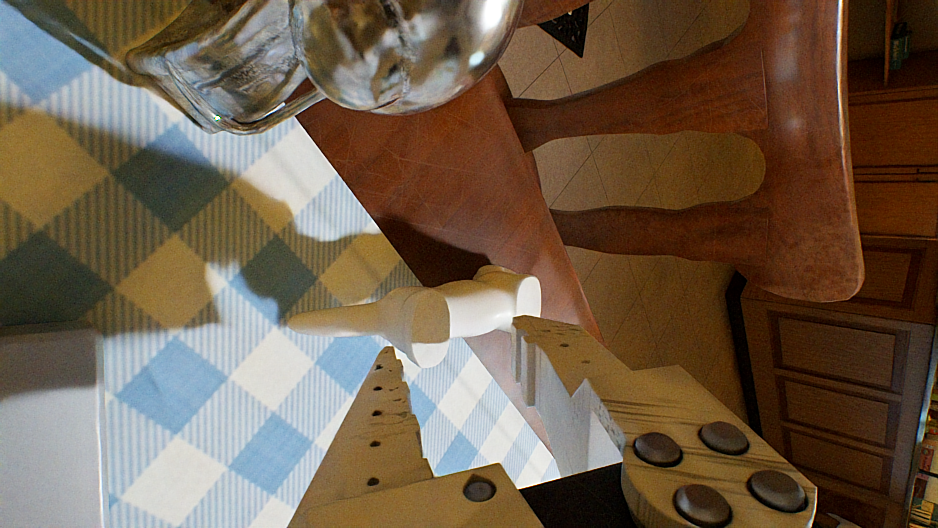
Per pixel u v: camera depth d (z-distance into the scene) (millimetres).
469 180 190
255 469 143
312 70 68
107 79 108
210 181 126
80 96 105
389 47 61
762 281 537
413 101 71
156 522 126
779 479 58
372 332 146
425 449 191
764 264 532
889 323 2177
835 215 483
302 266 146
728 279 2738
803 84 445
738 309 2739
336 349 158
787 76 447
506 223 209
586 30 1504
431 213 179
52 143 103
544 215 227
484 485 67
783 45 432
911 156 3063
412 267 176
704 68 475
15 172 99
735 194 2650
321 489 76
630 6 1672
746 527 54
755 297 2549
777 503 56
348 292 158
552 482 72
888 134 3055
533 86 1366
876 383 2460
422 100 71
